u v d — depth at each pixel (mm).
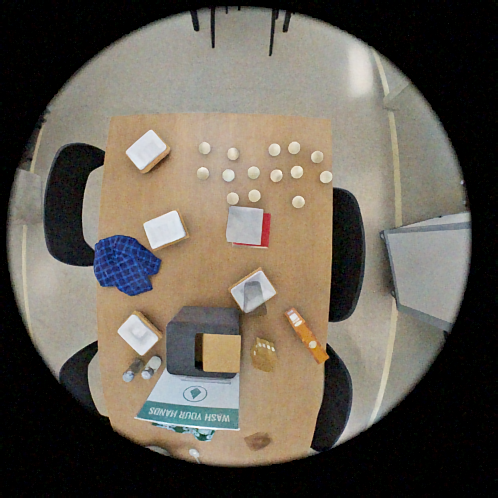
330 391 698
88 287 1390
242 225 648
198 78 1434
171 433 639
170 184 666
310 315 651
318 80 1429
